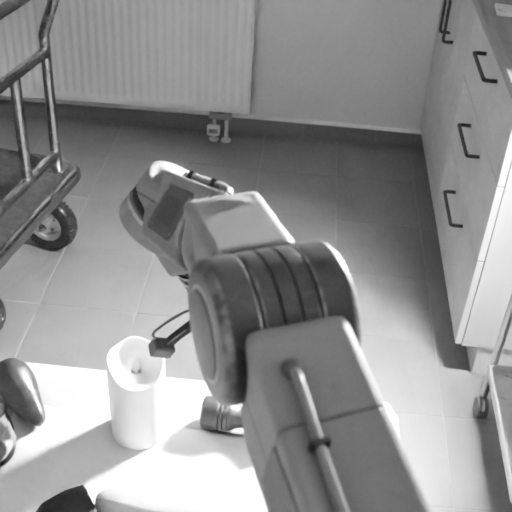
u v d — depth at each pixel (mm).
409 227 2881
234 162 3179
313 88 3232
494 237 2011
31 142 3234
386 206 2982
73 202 2903
